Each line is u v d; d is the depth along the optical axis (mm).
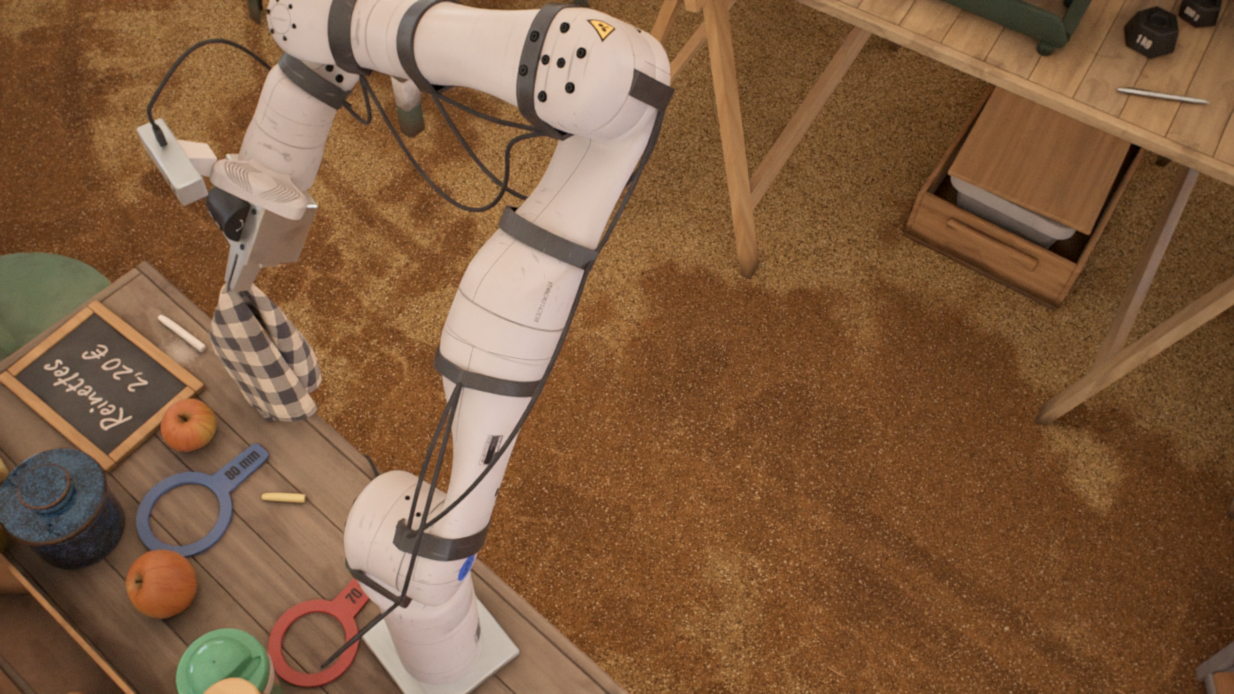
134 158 2613
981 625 2119
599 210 941
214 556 1329
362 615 1300
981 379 2393
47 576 1309
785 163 2678
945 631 2110
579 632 2084
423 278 2472
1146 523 2238
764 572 2156
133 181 2578
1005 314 2480
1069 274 2389
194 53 2788
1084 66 1795
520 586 2124
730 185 2305
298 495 1362
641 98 887
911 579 2160
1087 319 2482
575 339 2406
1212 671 2035
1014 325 2466
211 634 1154
